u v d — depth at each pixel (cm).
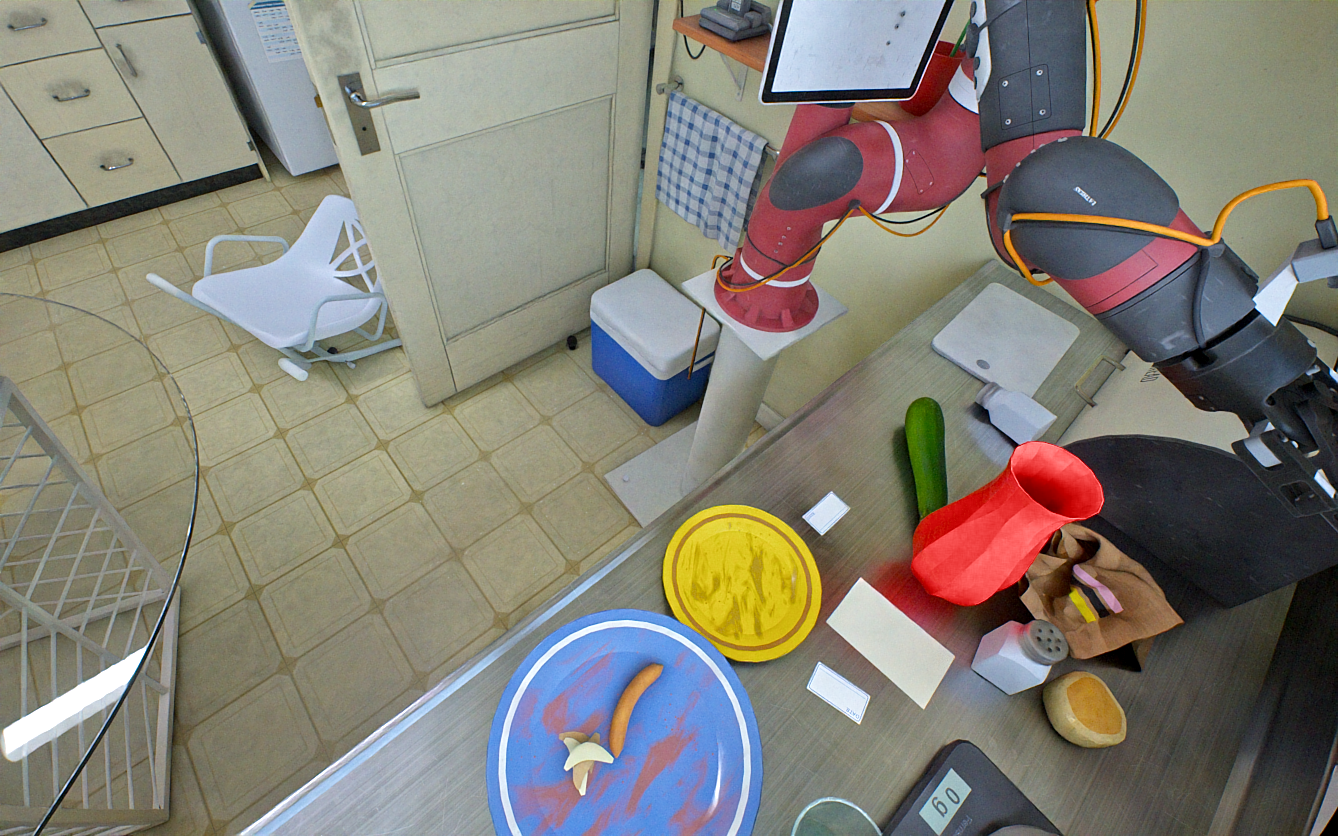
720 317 109.4
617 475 176.4
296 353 187.7
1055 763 56.7
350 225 202.8
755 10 117.0
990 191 56.2
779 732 56.7
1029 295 105.8
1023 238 44.2
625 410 194.4
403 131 124.6
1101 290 41.6
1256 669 64.3
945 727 58.1
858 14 73.2
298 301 193.5
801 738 56.5
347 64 109.3
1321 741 52.2
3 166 199.7
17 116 194.4
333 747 126.7
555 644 58.7
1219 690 62.5
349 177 123.3
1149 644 62.7
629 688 56.6
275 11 218.2
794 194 85.2
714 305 111.3
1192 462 64.5
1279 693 61.7
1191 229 39.1
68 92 199.5
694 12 138.3
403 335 161.0
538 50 132.9
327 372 194.5
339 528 159.6
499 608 149.3
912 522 73.2
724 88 142.3
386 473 171.8
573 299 200.2
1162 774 56.8
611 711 56.3
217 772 121.9
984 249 112.5
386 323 211.3
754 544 69.0
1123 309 41.2
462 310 171.3
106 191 224.0
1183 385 41.5
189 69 217.8
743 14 117.0
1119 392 80.4
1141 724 59.7
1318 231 34.1
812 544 70.2
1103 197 39.6
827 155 80.5
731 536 69.3
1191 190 85.0
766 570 67.1
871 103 102.3
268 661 136.6
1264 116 75.7
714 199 151.8
